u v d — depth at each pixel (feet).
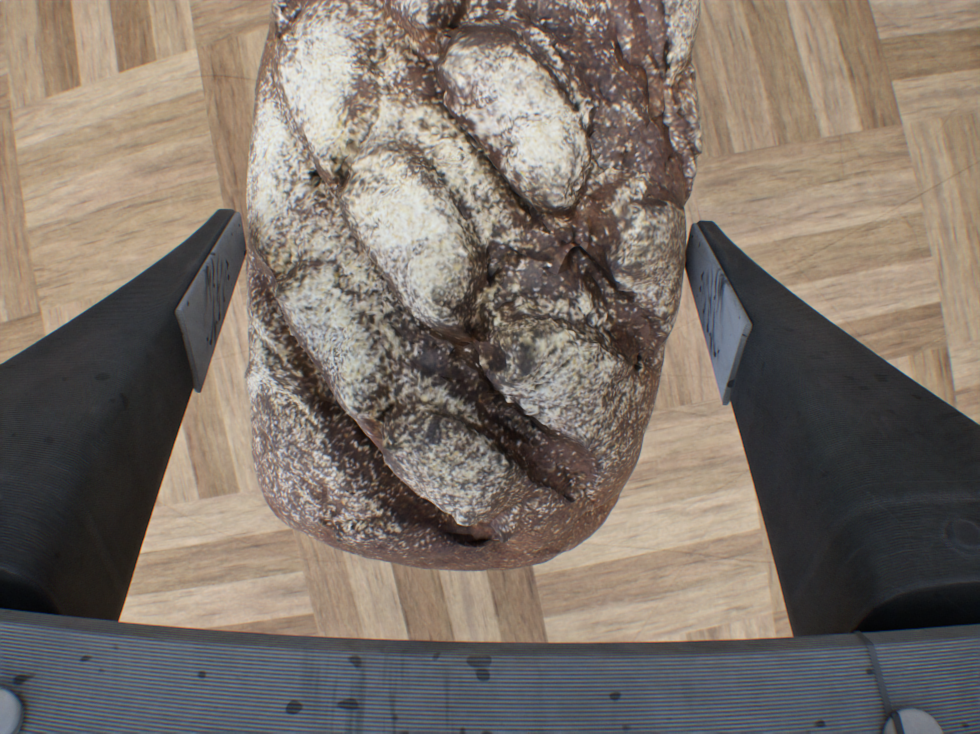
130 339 0.361
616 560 1.185
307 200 0.487
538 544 0.526
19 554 0.256
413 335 0.482
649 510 1.179
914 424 0.318
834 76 1.129
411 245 0.447
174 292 0.400
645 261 0.449
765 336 0.381
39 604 0.263
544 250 0.468
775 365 0.365
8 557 0.254
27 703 0.201
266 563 1.224
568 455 0.503
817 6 1.126
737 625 1.177
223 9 1.190
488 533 0.520
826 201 1.139
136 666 0.213
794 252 1.147
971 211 1.122
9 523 0.263
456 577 1.204
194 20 1.194
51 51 1.213
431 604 1.208
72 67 1.212
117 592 0.318
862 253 1.139
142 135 1.208
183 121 1.202
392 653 0.221
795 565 0.324
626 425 0.497
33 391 0.324
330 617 1.220
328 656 0.219
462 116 0.440
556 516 0.513
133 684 0.209
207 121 1.199
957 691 0.208
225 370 1.214
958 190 1.123
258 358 0.515
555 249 0.467
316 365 0.488
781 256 1.148
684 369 1.166
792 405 0.342
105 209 1.217
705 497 1.172
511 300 0.470
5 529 0.261
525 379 0.444
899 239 1.134
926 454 0.302
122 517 0.326
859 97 1.128
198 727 0.200
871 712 0.205
